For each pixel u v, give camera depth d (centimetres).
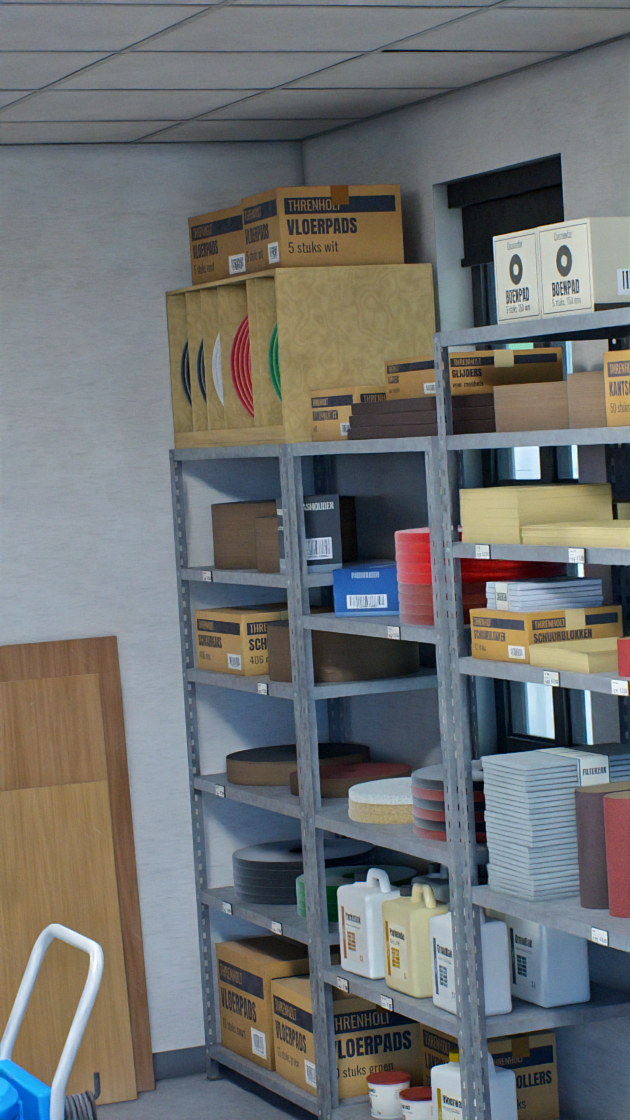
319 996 689.2
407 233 724.3
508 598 584.0
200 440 743.8
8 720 750.7
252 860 742.7
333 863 737.9
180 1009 778.2
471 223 704.0
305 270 687.4
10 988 742.6
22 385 755.7
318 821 682.2
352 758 741.9
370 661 700.5
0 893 744.0
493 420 612.6
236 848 783.9
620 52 612.1
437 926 628.4
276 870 738.0
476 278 710.3
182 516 766.5
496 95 670.3
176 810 776.4
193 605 777.1
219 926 782.4
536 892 580.5
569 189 639.0
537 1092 665.0
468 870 601.6
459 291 711.8
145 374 769.9
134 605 770.1
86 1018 479.9
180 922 777.6
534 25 584.5
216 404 740.5
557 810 582.0
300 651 684.2
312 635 700.7
